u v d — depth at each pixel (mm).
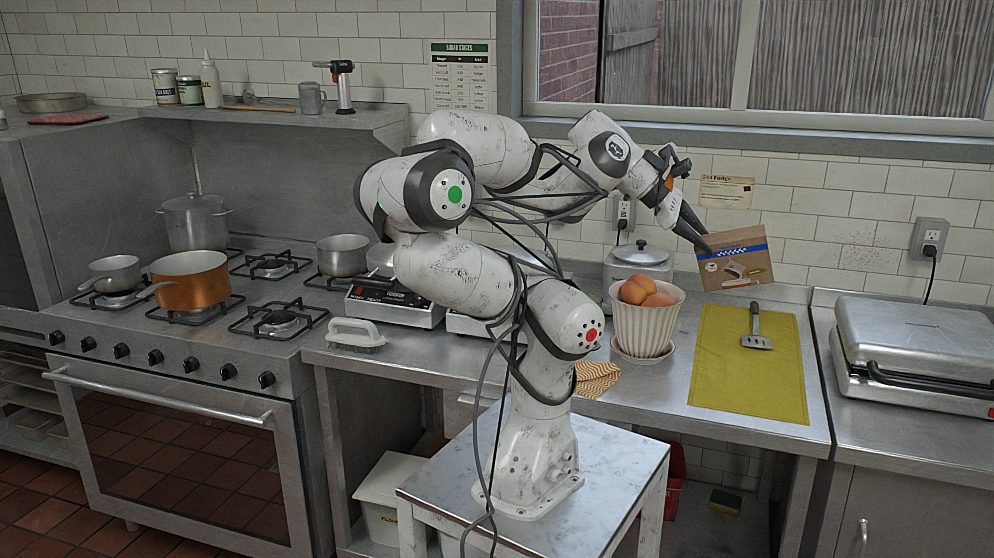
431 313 1787
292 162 2403
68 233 2135
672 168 1244
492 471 1140
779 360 1682
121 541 2334
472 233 2307
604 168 1152
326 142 2327
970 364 1387
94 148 2185
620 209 2051
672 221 1224
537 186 1196
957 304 1863
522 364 1149
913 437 1379
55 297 2119
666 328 1617
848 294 1950
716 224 2022
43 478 2650
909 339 1463
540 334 1080
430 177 868
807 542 1633
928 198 1810
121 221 2316
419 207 872
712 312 1951
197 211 2283
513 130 1015
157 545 2316
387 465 2103
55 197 2079
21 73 2732
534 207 1196
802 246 1962
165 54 2465
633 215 2045
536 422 1179
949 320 1552
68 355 2054
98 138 2195
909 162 1795
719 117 2011
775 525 2254
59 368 2031
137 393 1893
